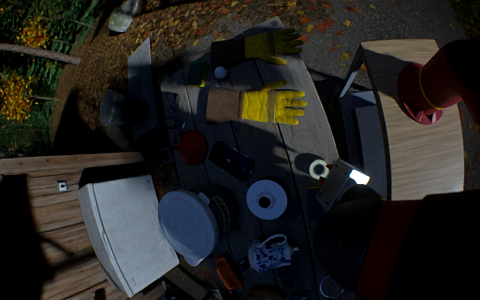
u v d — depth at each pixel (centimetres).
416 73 27.5
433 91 21.5
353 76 61.3
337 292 41.2
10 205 62.6
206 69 59.3
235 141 56.7
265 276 53.1
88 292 104.4
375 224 8.2
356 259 7.9
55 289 71.4
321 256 12.7
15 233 58.1
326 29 105.6
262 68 51.4
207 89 60.6
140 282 124.0
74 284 95.7
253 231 54.7
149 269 140.4
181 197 41.5
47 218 101.8
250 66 53.1
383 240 6.8
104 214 123.1
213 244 38.1
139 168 206.0
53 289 69.2
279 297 46.2
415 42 29.1
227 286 50.5
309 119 46.2
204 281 168.6
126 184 155.9
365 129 81.4
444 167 27.9
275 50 47.7
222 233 42.8
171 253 174.3
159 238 168.8
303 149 47.3
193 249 41.4
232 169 53.8
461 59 7.8
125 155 128.1
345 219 11.4
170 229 44.8
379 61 37.2
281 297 46.5
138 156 140.4
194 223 40.6
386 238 6.7
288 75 48.0
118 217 135.2
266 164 52.2
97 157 103.8
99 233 112.4
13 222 60.3
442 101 20.2
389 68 35.9
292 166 48.8
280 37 46.6
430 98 23.9
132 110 170.1
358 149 90.3
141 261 137.0
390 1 72.9
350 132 93.7
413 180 34.1
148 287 178.2
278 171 50.7
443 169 28.1
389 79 36.4
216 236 38.8
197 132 61.0
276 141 50.7
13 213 63.6
